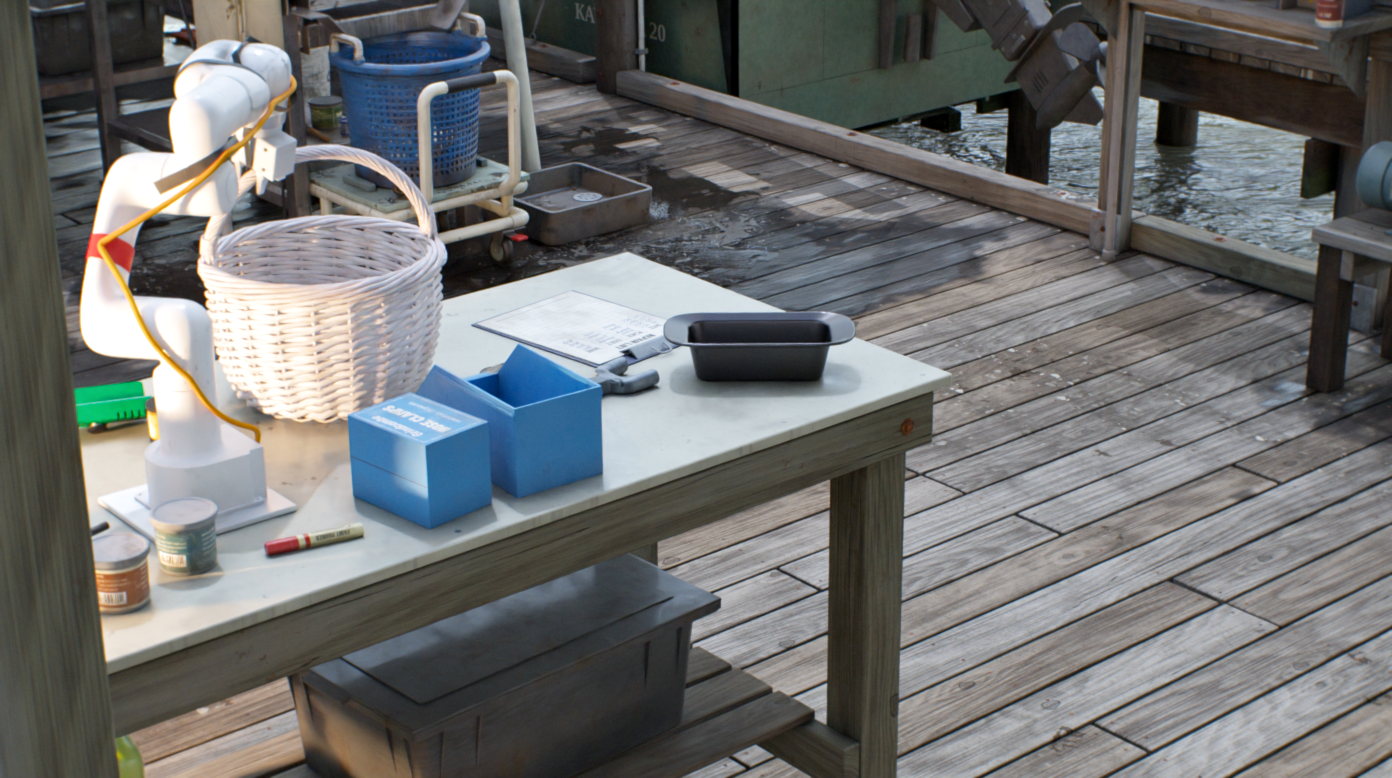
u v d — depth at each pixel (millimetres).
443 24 6635
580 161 7776
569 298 3859
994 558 4911
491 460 3153
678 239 6970
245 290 3255
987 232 7029
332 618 2902
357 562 2937
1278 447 5459
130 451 3277
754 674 4443
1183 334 6178
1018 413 5667
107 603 2798
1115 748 4177
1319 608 4694
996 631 4601
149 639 2745
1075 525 5062
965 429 5574
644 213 7102
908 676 4432
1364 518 5086
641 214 7096
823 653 4520
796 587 4789
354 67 6344
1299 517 5096
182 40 7984
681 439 3304
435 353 3469
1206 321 6272
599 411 3156
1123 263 6736
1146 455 5420
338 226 3549
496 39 9109
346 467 3219
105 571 2780
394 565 2934
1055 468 5353
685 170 7667
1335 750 4165
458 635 3538
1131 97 6653
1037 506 5156
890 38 8879
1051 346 6100
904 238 6970
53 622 1537
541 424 3103
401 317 3322
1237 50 9135
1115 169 6656
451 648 3499
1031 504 5168
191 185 2999
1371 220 5710
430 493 3009
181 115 2989
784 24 8587
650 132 8113
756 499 3345
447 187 6521
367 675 3428
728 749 3672
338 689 3395
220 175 3018
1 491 1484
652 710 3672
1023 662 4481
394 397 3387
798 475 3389
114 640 2744
